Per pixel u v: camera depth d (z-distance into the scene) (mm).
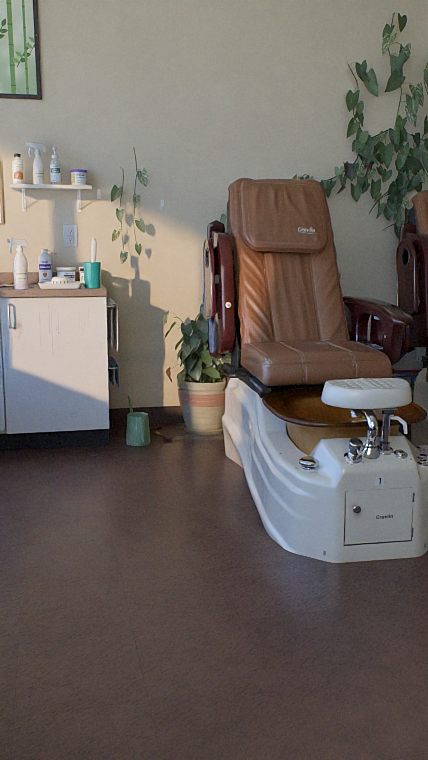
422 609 2146
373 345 3226
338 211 4173
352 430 2587
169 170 3925
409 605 2169
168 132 3885
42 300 3501
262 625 2054
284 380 2859
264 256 3419
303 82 3987
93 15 3694
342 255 4230
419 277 3770
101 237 3917
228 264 3292
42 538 2624
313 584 2294
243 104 3941
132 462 3490
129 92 3803
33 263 3867
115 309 3717
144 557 2477
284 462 2603
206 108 3903
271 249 3372
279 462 2625
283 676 1819
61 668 1847
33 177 3710
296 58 3954
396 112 4133
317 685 1784
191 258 4044
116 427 4108
